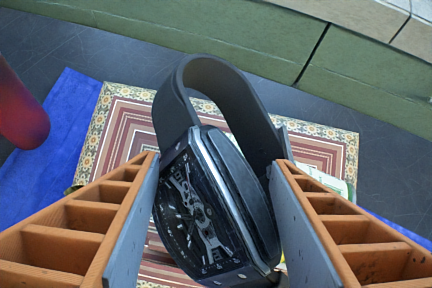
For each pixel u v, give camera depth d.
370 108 0.659
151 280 0.261
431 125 0.636
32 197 0.346
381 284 0.051
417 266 0.060
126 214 0.071
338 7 0.409
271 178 0.116
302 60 0.591
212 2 0.520
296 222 0.082
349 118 0.410
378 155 0.397
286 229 0.091
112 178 0.092
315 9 0.426
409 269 0.062
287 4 0.434
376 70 0.548
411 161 0.398
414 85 0.545
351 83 0.606
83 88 0.392
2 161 0.360
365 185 0.383
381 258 0.063
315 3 0.416
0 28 0.418
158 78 0.407
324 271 0.060
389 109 0.639
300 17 0.496
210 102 0.322
